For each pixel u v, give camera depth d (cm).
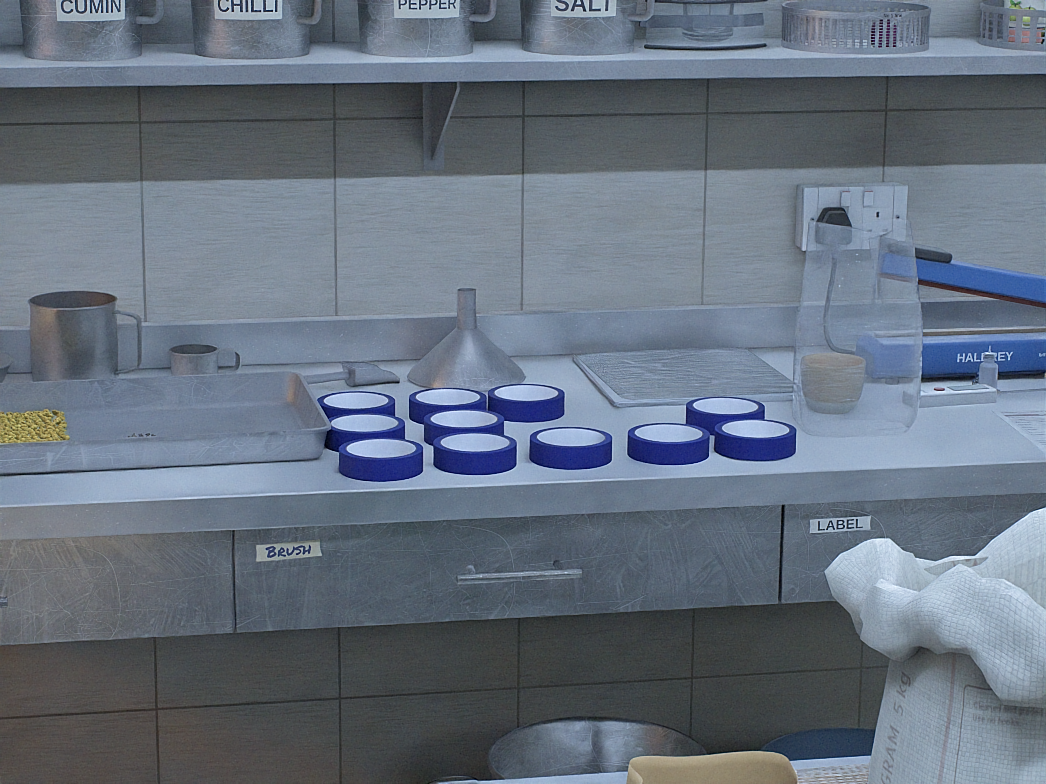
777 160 334.1
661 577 281.4
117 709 335.3
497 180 327.6
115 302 309.9
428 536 275.0
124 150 317.5
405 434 291.8
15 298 319.5
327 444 285.0
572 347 332.7
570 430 285.1
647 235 333.2
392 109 322.7
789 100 332.4
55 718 334.0
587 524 278.2
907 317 340.6
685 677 349.9
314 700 340.3
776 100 332.1
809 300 339.8
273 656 337.7
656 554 280.6
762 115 332.2
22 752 334.3
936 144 337.8
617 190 331.0
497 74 299.8
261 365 325.4
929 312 341.1
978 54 311.4
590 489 273.9
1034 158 340.9
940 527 286.4
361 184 324.3
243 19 296.8
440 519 271.5
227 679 337.2
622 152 329.8
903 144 336.9
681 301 336.4
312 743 341.8
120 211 319.3
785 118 332.9
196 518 266.3
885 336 319.4
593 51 305.9
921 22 313.1
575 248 331.8
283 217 323.4
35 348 309.0
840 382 300.2
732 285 337.2
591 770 327.8
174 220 320.9
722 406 299.7
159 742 337.6
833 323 338.8
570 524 277.8
